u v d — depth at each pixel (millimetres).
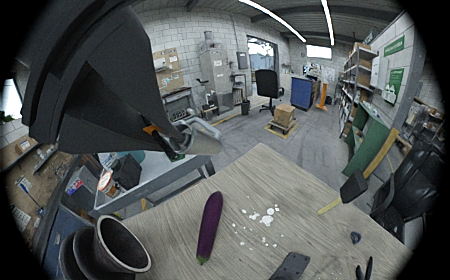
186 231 201
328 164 980
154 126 58
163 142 55
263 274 79
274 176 309
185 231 201
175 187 1168
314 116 2069
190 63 2181
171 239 176
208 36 1692
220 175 351
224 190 302
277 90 1874
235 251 149
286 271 64
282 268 76
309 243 105
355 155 561
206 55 1886
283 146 1472
